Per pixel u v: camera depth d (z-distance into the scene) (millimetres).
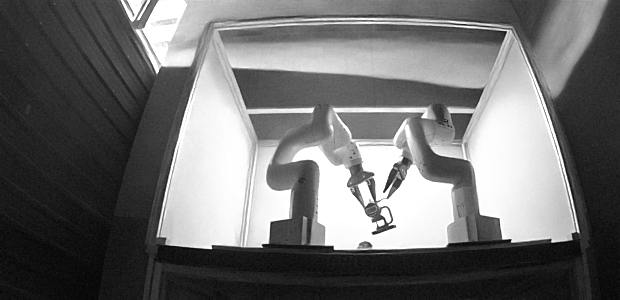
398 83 2362
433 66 2421
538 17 2302
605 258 1546
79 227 1744
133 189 2108
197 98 1291
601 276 1558
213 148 1468
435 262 815
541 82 1108
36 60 1366
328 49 2564
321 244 946
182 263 849
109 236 1953
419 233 1803
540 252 798
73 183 1721
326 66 2480
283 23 1333
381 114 2246
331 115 1262
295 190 1024
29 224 1341
